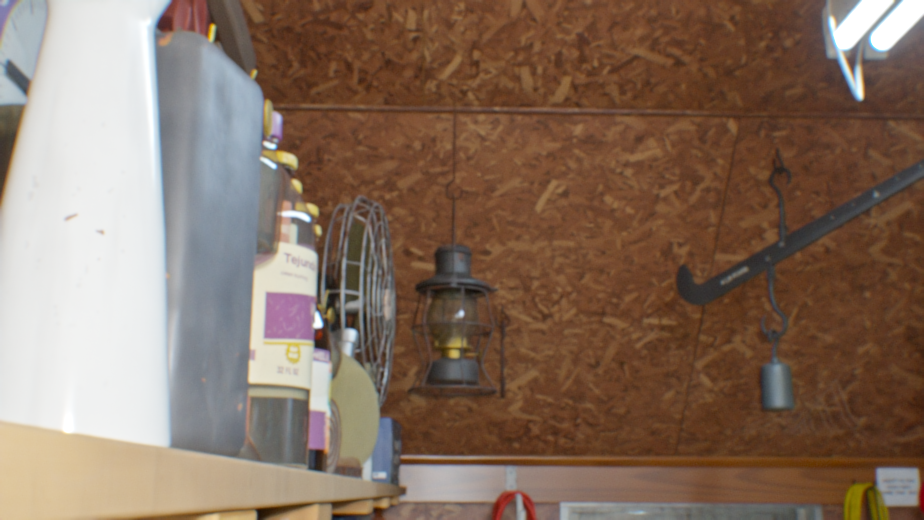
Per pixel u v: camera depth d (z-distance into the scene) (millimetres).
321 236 2147
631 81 1916
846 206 1926
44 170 355
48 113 363
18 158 363
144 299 359
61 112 362
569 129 2015
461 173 2067
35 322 338
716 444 2504
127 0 383
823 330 2308
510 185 2085
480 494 2495
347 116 1992
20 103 802
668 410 2438
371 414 1524
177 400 414
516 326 2289
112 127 365
